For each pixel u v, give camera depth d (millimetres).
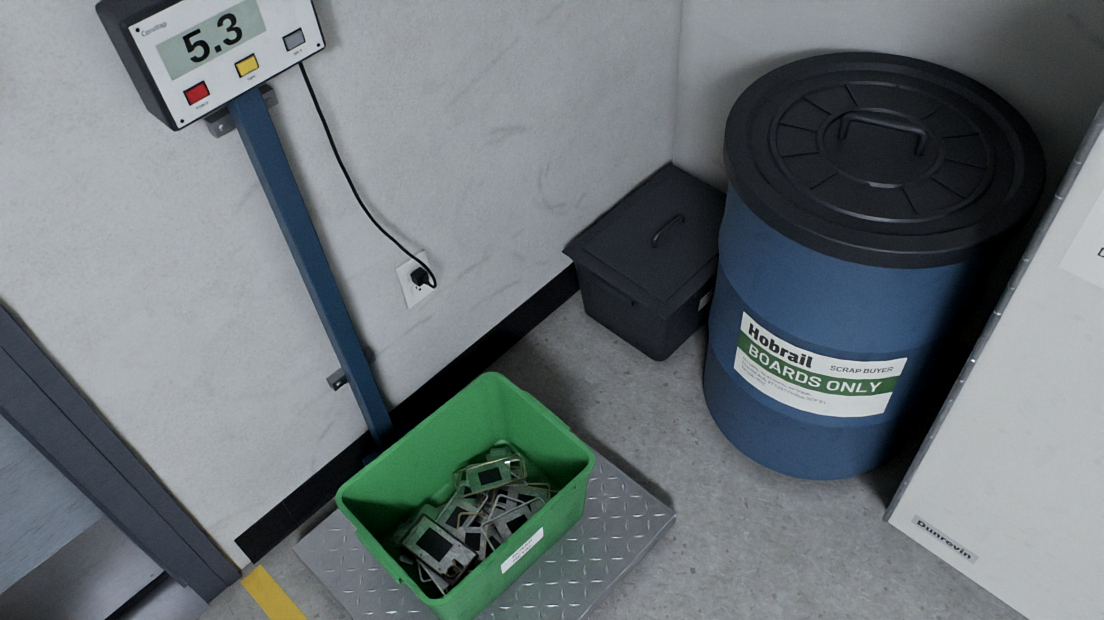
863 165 1298
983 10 1348
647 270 1836
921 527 1489
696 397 1881
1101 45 1251
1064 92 1334
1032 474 1216
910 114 1363
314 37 1066
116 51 978
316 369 1539
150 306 1199
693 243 1879
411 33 1294
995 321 1087
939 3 1393
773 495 1719
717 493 1730
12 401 1100
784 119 1379
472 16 1369
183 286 1224
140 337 1214
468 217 1638
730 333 1564
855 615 1555
